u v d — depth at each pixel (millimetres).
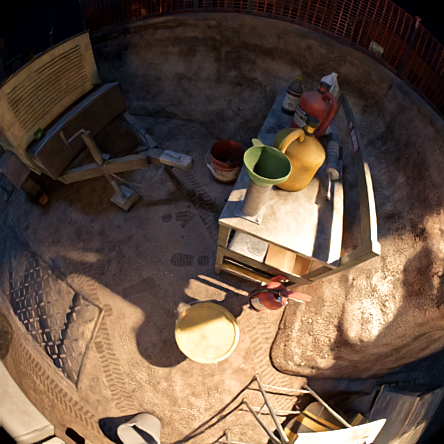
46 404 521
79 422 564
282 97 955
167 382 933
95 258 1256
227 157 1673
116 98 1154
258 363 1038
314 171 530
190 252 1349
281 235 547
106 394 801
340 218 592
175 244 1366
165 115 2022
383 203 948
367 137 1312
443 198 451
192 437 723
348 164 1437
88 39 655
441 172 473
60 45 467
